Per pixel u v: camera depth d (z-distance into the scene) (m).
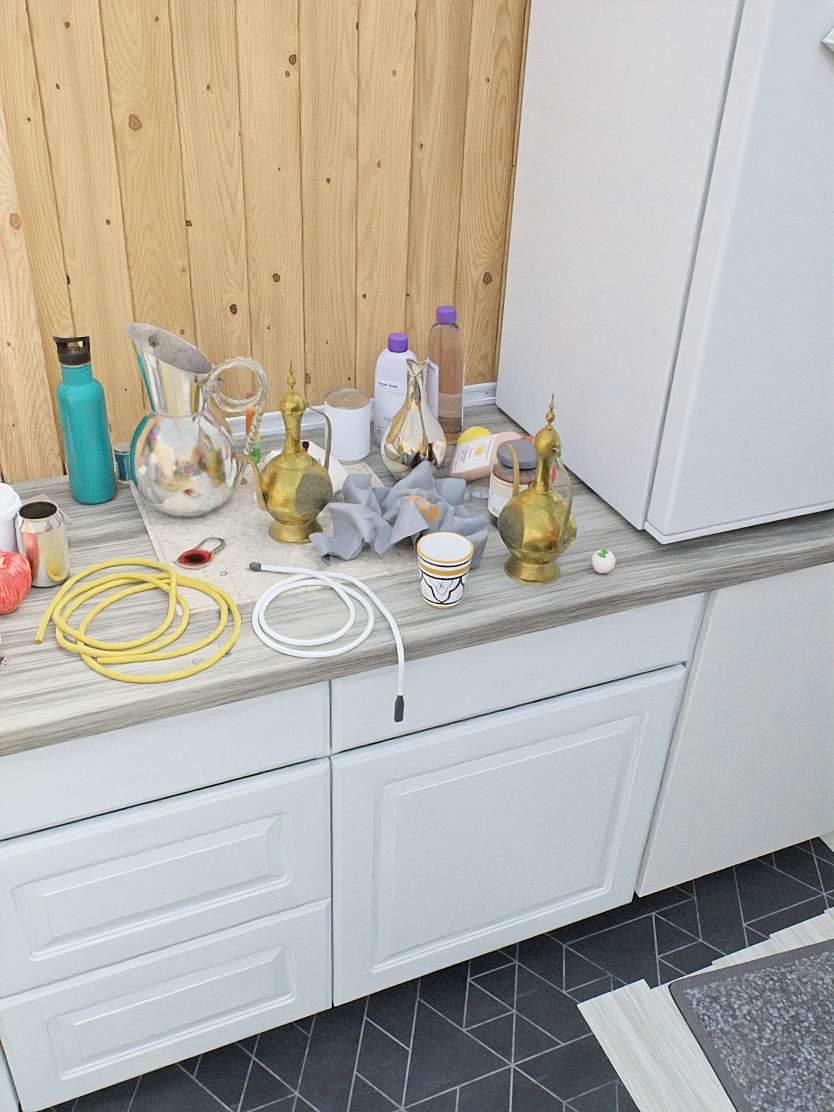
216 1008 1.667
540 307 1.769
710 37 1.263
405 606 1.440
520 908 1.868
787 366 1.466
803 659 1.811
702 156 1.316
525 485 1.567
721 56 1.252
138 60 1.494
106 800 1.346
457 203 1.806
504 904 1.841
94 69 1.478
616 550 1.589
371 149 1.696
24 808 1.299
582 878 1.898
